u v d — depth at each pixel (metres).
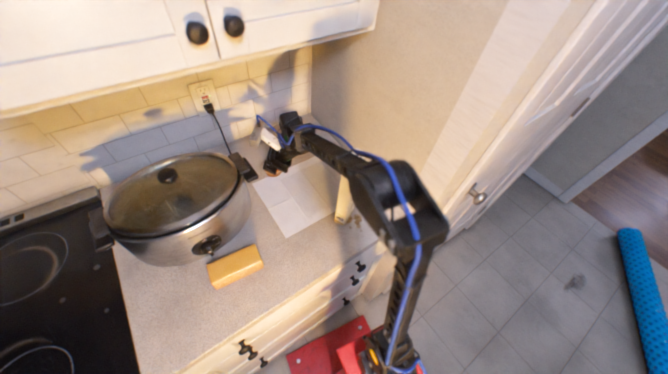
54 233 0.751
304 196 0.894
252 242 0.780
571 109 1.054
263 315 0.669
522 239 1.916
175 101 0.806
